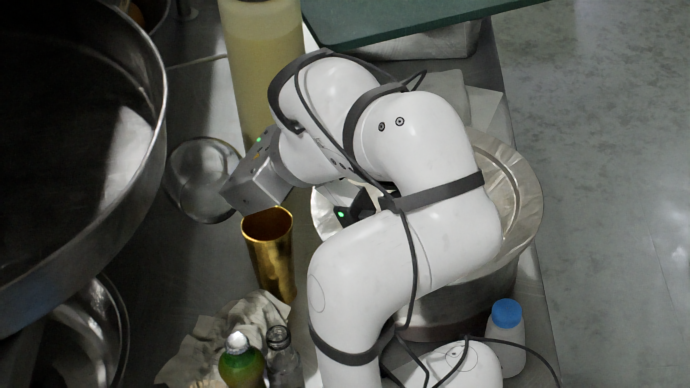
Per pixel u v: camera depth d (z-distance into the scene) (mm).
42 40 1124
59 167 978
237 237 1433
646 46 3308
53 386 1233
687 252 2634
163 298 1345
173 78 1690
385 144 806
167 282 1366
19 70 1084
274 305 1305
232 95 1666
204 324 1298
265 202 1069
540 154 2885
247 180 1052
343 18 1639
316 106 895
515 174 1332
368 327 790
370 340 801
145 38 1018
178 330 1308
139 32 1026
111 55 1097
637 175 2843
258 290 1290
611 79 3165
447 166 803
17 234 911
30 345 849
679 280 2561
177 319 1321
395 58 1752
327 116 895
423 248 795
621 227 2688
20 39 1124
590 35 3336
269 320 1289
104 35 1087
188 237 1428
